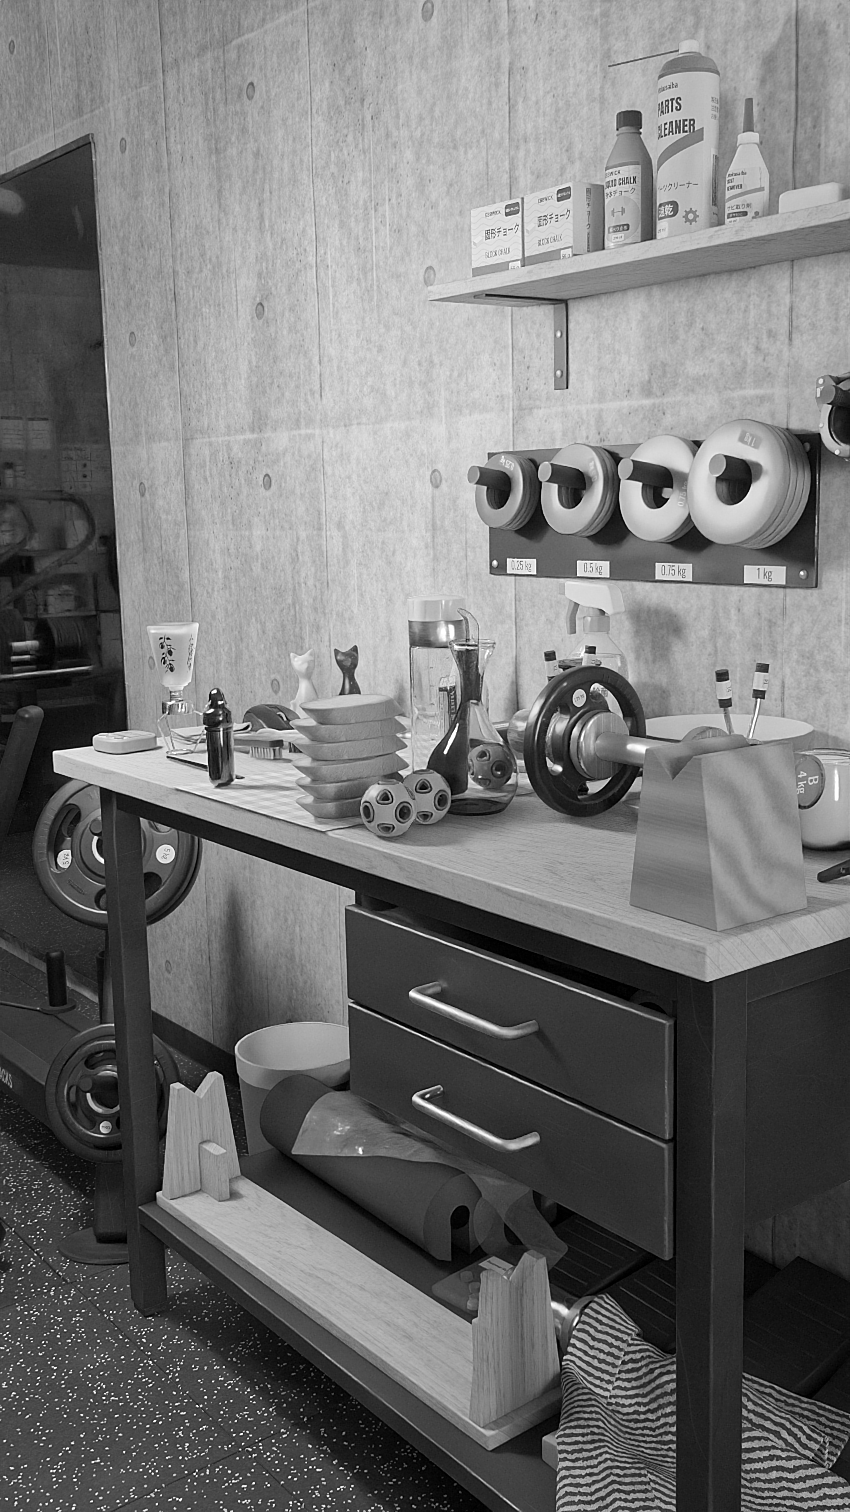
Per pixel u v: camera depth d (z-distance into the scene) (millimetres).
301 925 2645
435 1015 1427
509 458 1983
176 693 1989
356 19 2192
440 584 2202
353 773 1564
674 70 1590
